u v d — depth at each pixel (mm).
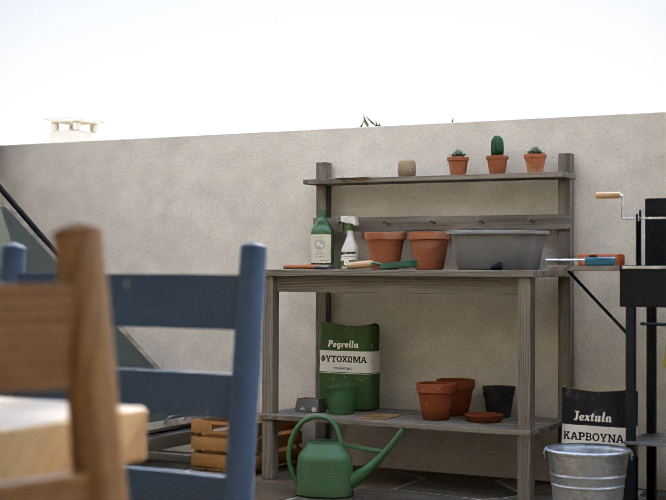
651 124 5351
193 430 5808
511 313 5614
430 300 5786
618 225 5407
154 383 1604
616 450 4628
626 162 5396
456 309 5729
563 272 5317
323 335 5769
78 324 817
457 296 5728
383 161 5899
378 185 5908
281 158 6139
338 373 5731
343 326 5727
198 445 5794
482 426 5162
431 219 5701
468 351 5701
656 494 5041
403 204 5851
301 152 6091
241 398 1522
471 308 5697
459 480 5548
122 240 6549
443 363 5753
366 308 5928
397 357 5855
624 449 4601
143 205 6493
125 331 6262
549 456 4534
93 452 810
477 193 5691
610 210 5423
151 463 5995
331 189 6017
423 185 5808
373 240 5642
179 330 6387
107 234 6591
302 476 5142
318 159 6050
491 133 5666
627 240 5390
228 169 6271
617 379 5401
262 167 6185
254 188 6204
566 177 5387
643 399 5351
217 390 1555
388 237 5617
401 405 5843
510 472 5606
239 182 6242
